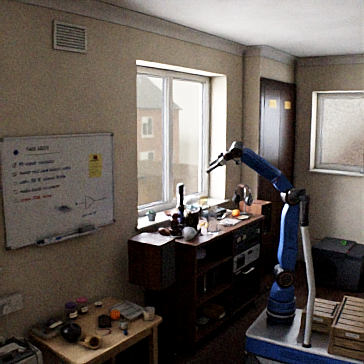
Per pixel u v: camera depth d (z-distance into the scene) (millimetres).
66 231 2334
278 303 2665
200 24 2889
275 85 4041
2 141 1948
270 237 4277
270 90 3954
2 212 1998
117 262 2721
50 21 2118
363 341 2174
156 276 2492
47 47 2123
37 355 1905
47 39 2117
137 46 2688
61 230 2303
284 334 2540
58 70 2198
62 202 2294
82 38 2305
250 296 3422
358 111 4293
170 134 3351
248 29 3030
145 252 2512
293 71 4468
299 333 2545
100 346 2015
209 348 2862
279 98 4148
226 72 3645
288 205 2626
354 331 2200
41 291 2230
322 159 4612
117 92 2582
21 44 1993
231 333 3075
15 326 2098
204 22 2827
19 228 2075
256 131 3885
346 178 4280
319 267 3983
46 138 2167
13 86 1984
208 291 2957
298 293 3798
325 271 3965
